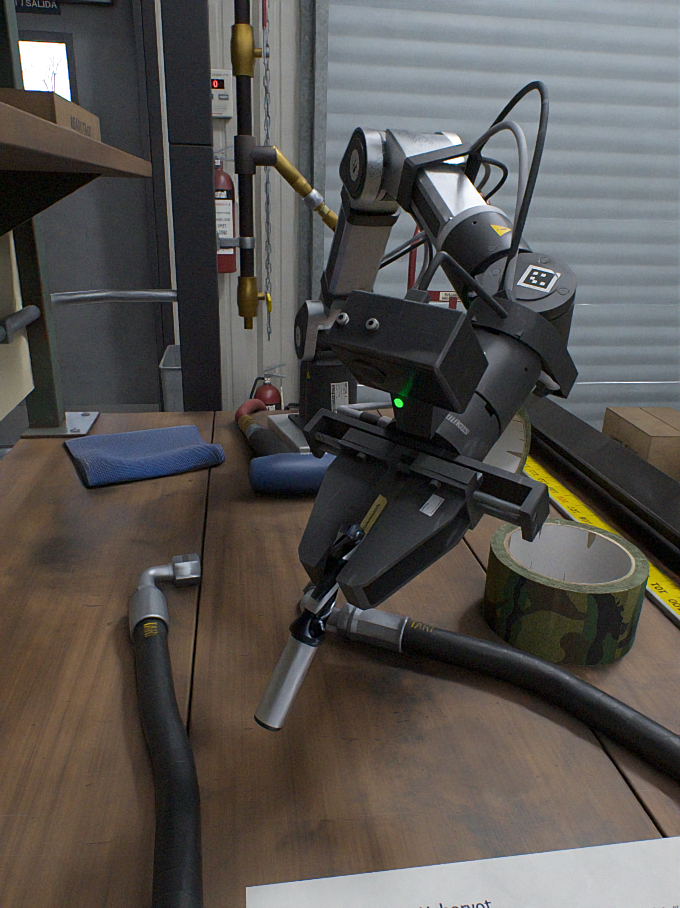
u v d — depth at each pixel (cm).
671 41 282.9
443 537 35.9
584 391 331.9
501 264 42.8
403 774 38.1
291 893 31.4
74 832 34.1
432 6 266.5
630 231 308.0
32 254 82.6
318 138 272.1
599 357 327.5
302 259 297.4
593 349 325.9
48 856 32.8
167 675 42.3
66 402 325.7
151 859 32.8
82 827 34.3
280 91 273.0
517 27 272.7
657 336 327.9
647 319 323.9
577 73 282.6
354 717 42.2
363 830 34.6
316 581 35.7
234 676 45.4
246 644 48.7
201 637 49.4
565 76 282.5
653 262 315.3
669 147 297.7
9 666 45.8
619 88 286.7
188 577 54.5
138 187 296.2
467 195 51.1
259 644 48.8
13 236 81.5
